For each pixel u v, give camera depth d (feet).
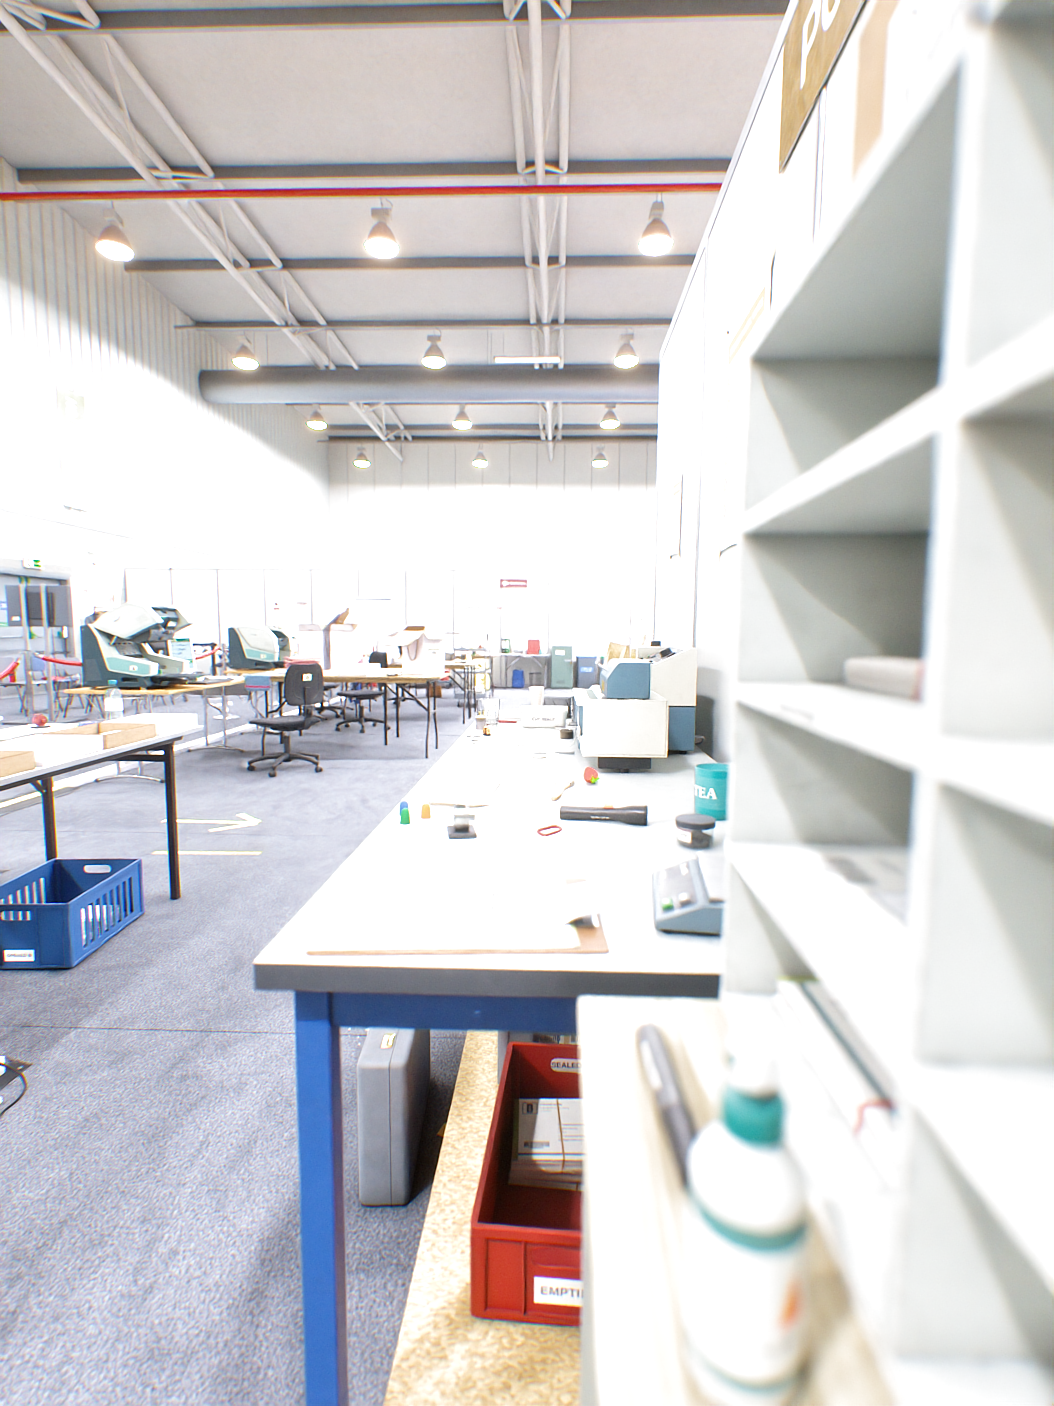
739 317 6.062
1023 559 0.770
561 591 48.941
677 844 3.811
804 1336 0.939
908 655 1.657
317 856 12.195
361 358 66.897
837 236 1.103
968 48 0.742
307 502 86.467
